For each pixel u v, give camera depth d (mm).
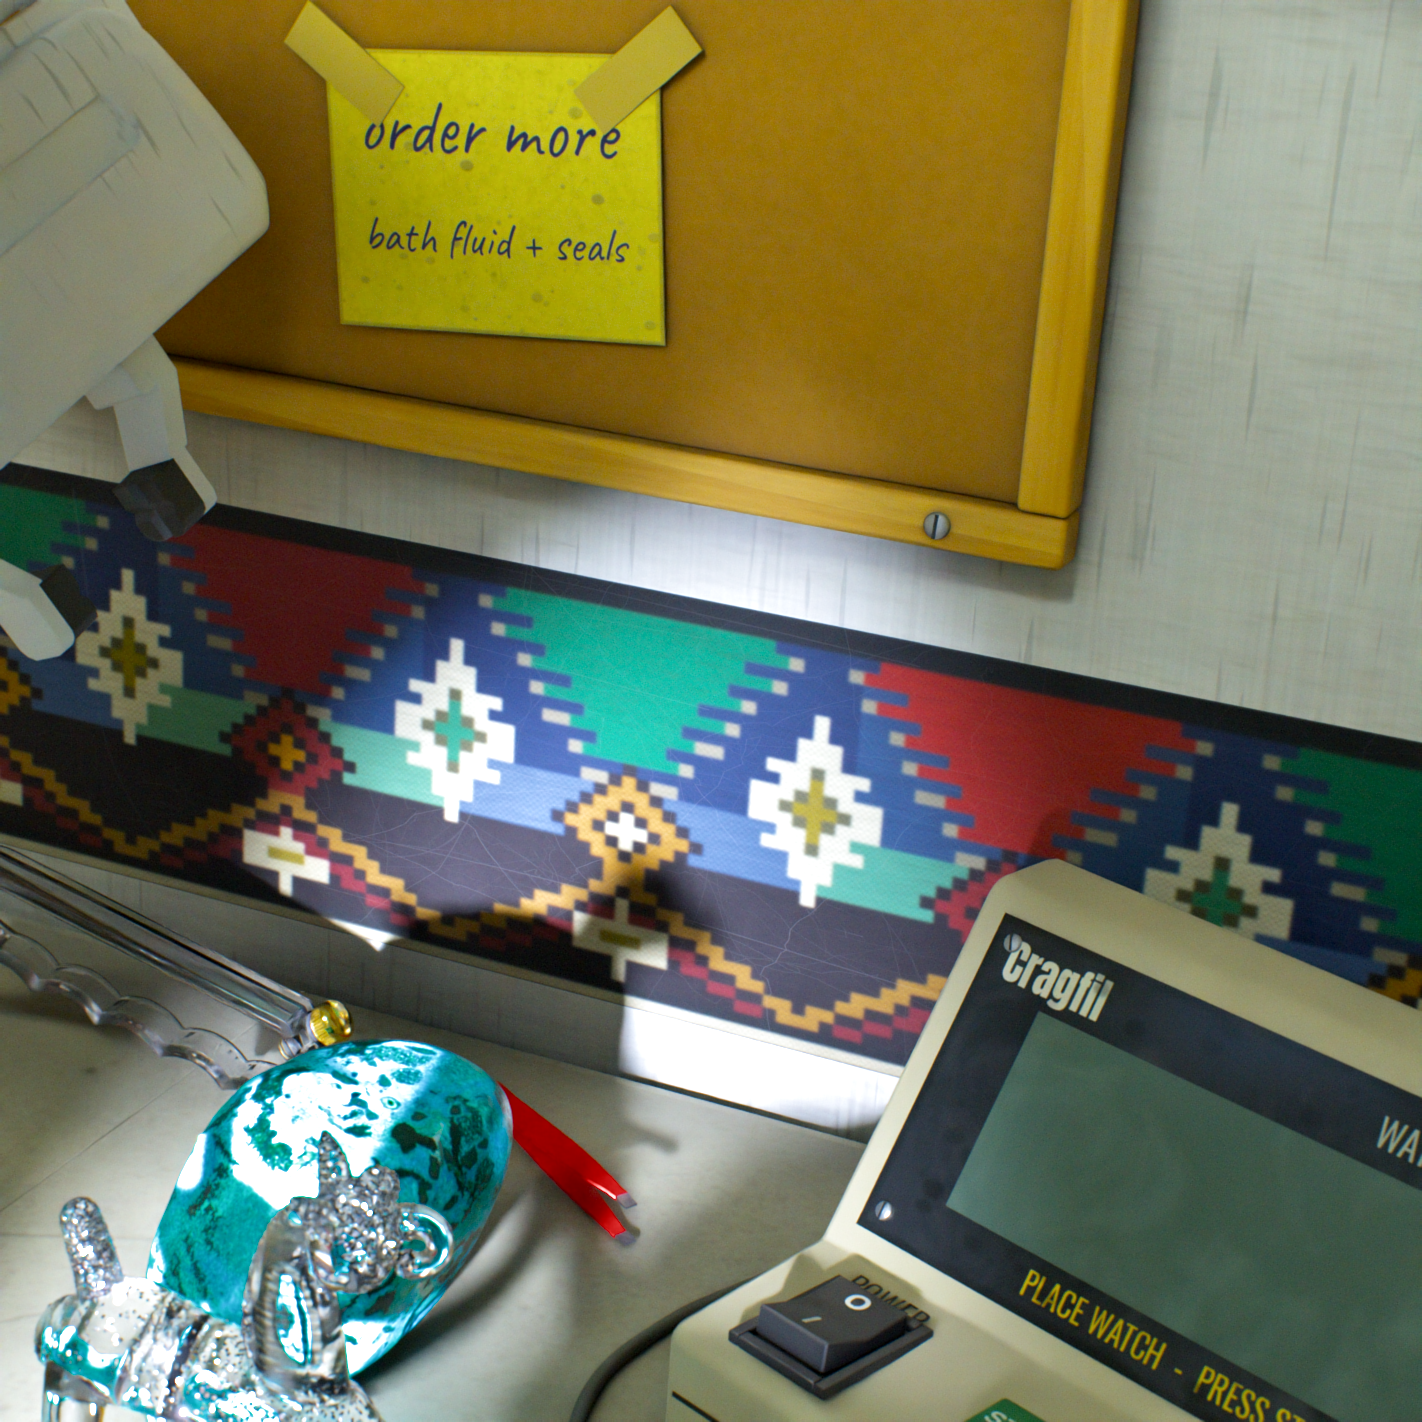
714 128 695
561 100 708
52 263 667
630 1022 801
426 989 829
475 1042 816
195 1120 761
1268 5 640
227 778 835
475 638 783
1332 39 636
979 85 664
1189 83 653
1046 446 678
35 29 687
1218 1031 603
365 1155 625
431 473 772
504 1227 719
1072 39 645
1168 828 713
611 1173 749
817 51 678
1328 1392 560
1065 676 712
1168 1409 580
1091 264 660
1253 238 658
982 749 728
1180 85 654
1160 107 657
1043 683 715
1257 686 691
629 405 729
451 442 748
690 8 688
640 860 783
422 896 819
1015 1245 614
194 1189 631
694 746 764
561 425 739
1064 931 636
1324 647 681
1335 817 693
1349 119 640
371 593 793
